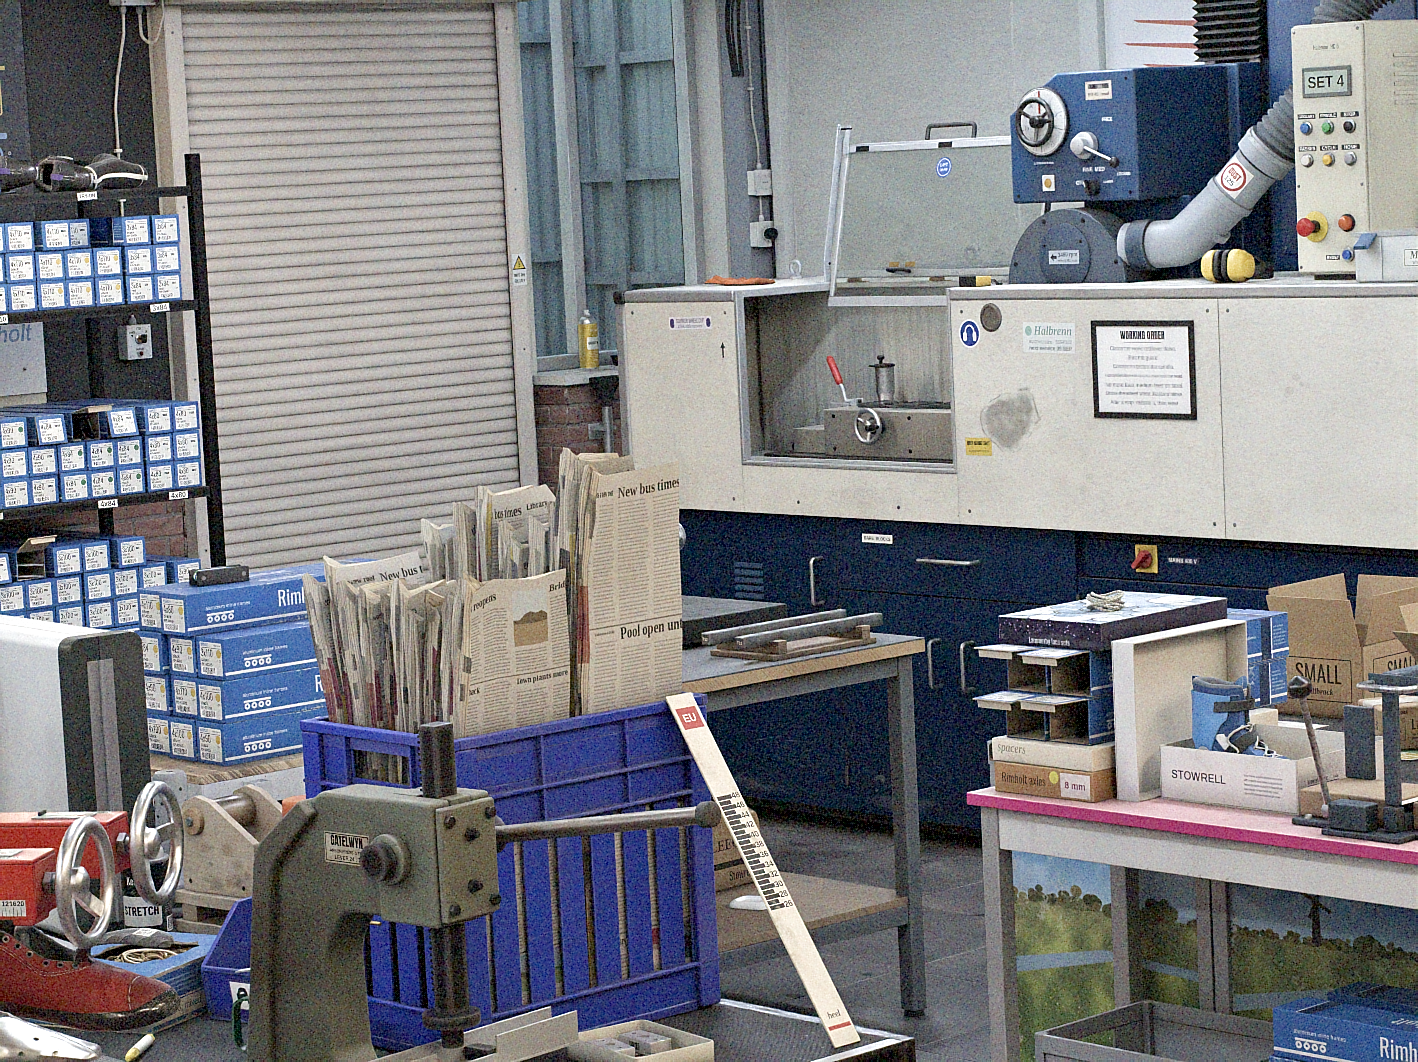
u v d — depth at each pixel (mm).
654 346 9749
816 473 9337
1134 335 8484
